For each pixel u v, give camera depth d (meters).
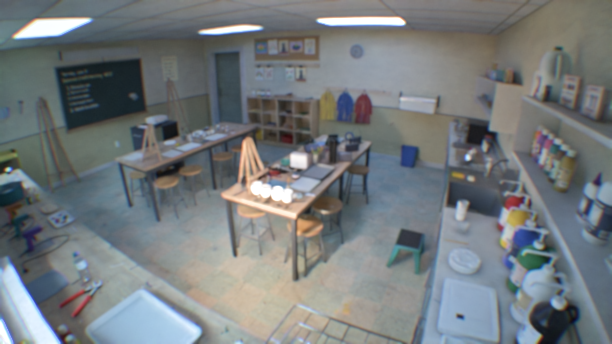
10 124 3.403
